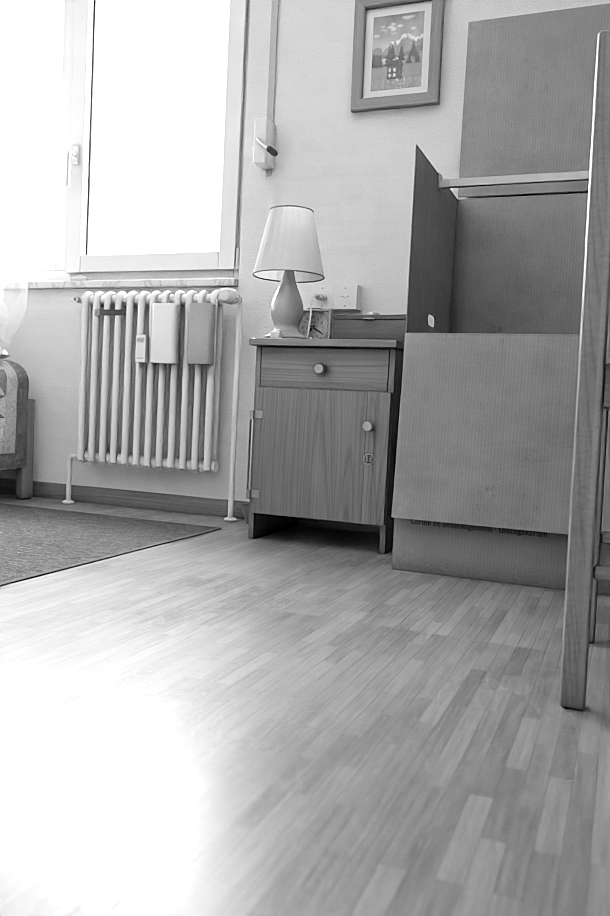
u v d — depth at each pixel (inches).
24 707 37.96
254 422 88.59
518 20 88.83
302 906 23.81
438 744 36.01
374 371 83.30
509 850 27.45
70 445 114.64
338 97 98.03
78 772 31.63
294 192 100.60
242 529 96.00
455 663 47.95
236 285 103.54
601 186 39.68
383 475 82.61
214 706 39.25
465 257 91.58
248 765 32.98
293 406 86.04
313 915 23.41
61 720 36.64
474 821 29.31
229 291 96.96
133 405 108.02
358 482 83.64
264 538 90.20
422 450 73.53
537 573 70.94
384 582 69.89
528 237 88.93
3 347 118.46
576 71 86.71
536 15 88.11
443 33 93.06
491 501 71.05
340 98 97.94
